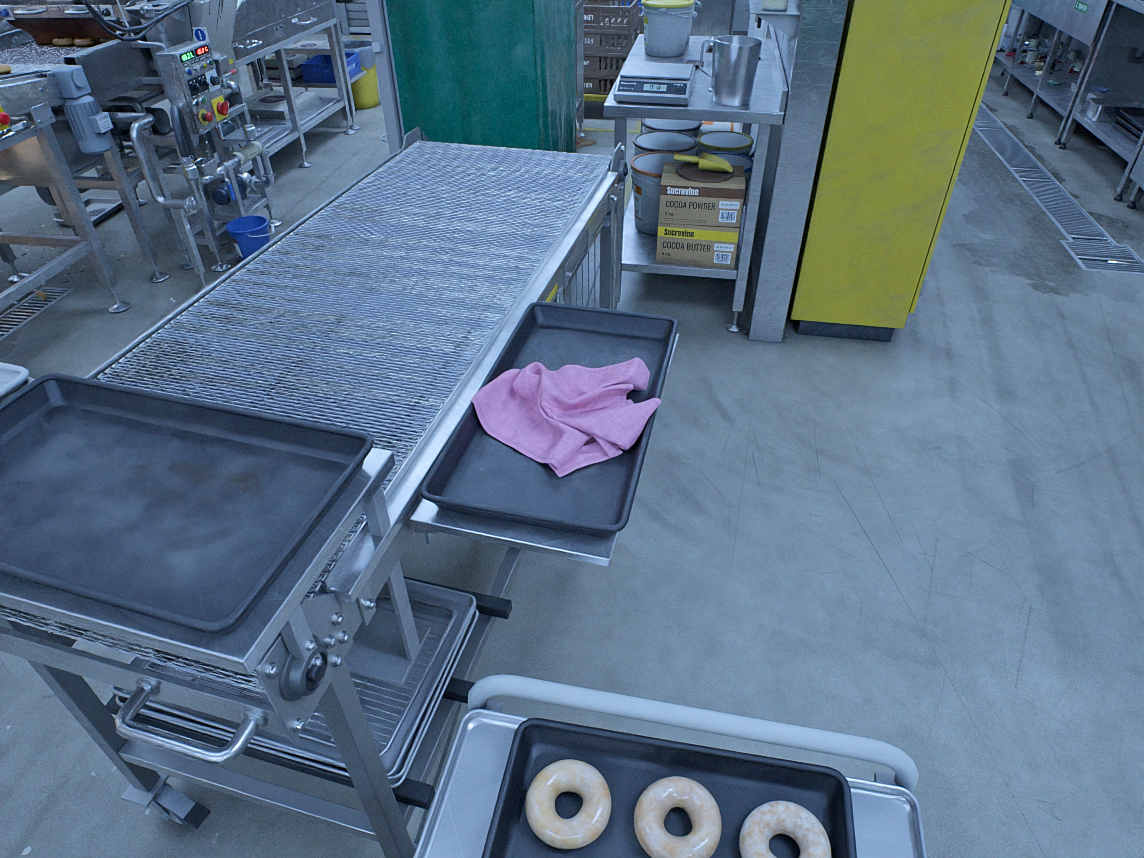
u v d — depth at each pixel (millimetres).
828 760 1556
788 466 2292
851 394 2587
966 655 1754
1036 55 5468
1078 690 1675
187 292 3212
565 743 811
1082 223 3753
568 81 2928
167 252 3534
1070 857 1394
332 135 4939
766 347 2829
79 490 793
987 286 3212
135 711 787
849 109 2348
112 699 1330
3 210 3990
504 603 1499
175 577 698
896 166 2432
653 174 2832
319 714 1233
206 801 1493
